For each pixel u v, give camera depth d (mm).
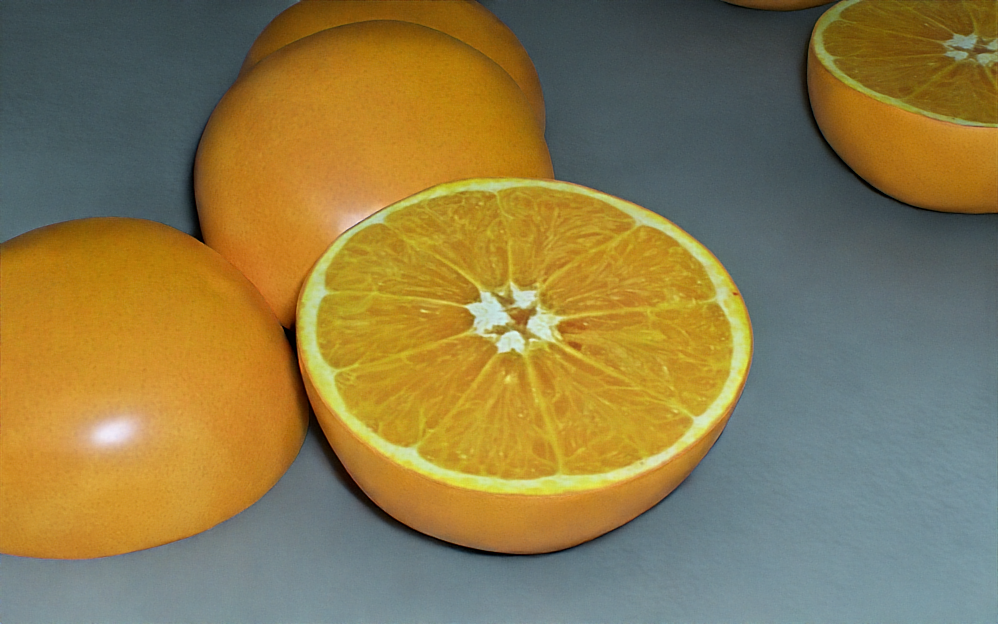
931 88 331
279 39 352
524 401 246
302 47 303
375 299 259
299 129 288
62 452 250
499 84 306
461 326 256
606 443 241
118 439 251
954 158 322
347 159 285
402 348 252
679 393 249
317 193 284
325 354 249
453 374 249
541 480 234
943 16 359
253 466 266
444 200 277
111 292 264
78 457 250
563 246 271
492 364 251
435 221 273
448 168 289
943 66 339
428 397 245
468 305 259
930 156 325
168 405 255
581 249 270
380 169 286
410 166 287
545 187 281
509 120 301
